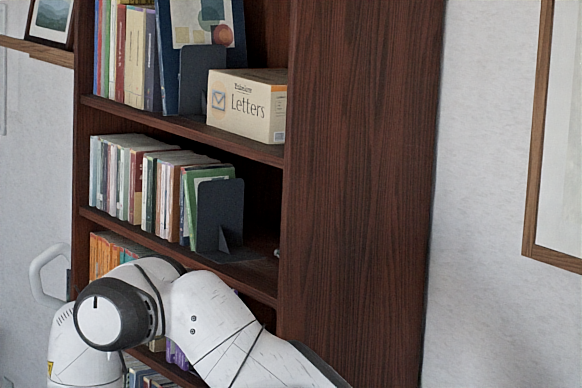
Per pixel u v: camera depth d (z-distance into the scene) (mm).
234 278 2324
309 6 2102
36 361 3842
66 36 3419
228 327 1838
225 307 1850
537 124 2072
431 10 2240
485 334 2244
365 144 2215
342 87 2167
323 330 2240
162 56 2534
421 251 2329
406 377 2365
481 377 2259
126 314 1827
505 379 2210
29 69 3732
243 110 2352
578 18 1992
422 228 2320
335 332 2255
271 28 2679
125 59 2660
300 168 2151
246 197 2802
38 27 3563
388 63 2210
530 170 2092
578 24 1993
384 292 2299
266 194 2738
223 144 2316
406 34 2220
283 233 2166
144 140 2775
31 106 3738
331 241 2214
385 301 2304
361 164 2218
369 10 2168
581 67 1995
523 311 2164
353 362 2290
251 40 2743
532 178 2089
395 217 2281
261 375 1836
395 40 2210
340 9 2136
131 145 2711
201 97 2563
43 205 3718
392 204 2272
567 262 2040
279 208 2702
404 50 2224
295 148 2138
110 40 2710
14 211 3895
